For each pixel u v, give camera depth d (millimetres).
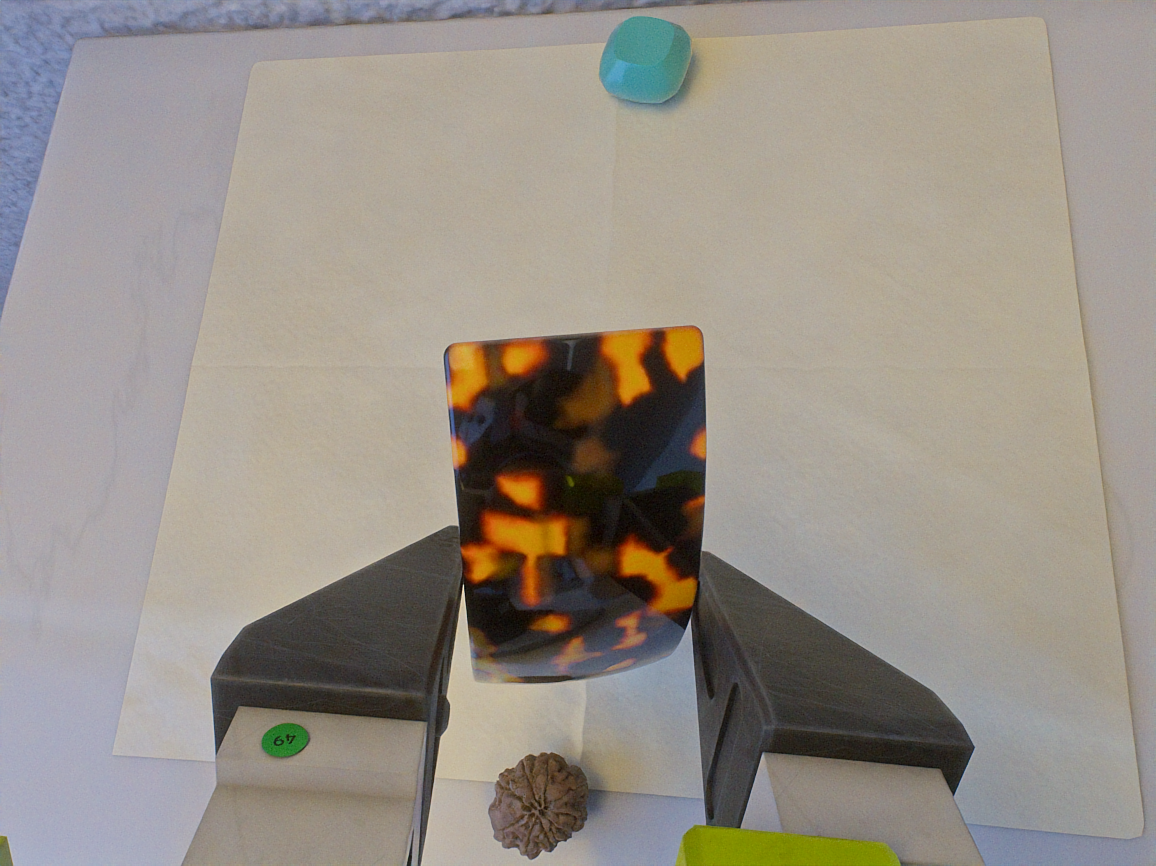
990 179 291
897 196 294
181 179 338
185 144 343
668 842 245
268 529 289
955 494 262
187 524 294
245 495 294
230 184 333
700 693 147
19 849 270
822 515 265
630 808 249
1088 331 272
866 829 103
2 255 575
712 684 143
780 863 91
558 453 127
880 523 262
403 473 289
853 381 276
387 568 143
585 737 256
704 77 318
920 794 109
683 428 130
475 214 315
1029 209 286
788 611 145
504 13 349
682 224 302
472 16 352
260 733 105
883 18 316
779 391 279
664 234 302
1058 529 255
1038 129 294
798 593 260
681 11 330
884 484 265
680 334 128
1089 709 240
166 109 350
